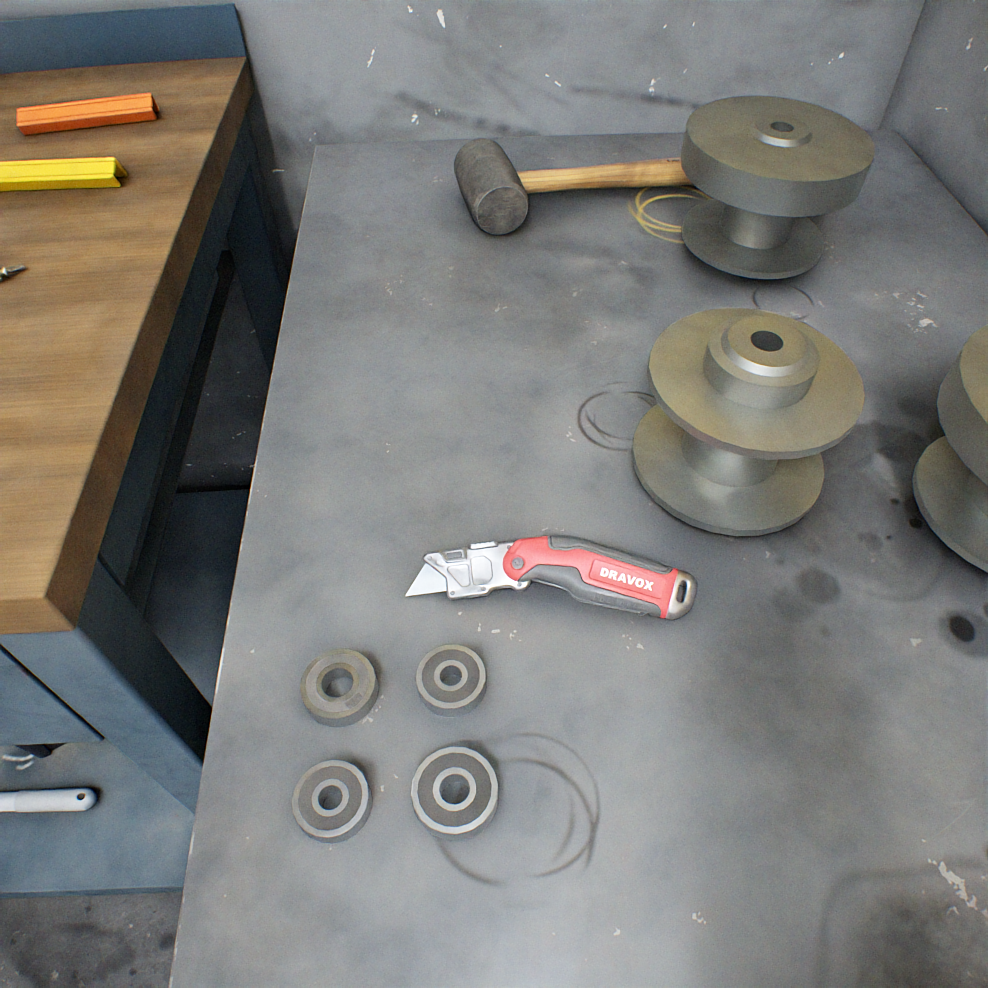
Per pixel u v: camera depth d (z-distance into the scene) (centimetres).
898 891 33.6
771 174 52.2
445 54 77.3
